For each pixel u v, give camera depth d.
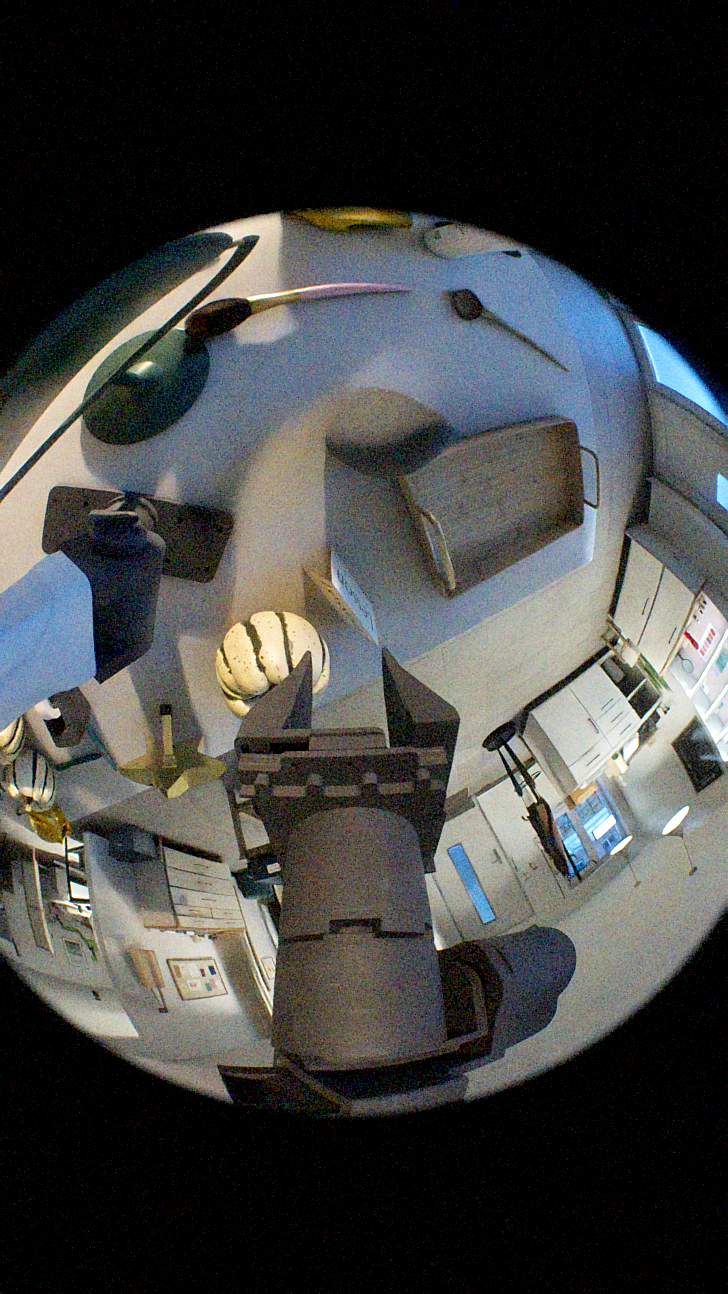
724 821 0.699
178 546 0.260
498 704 2.455
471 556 0.386
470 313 0.149
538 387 0.230
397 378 0.215
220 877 2.635
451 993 0.065
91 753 0.396
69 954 1.792
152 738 0.421
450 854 3.777
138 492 0.217
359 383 0.213
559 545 0.425
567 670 2.610
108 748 0.403
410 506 0.306
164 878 1.971
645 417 0.869
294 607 0.363
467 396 0.238
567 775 2.232
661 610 1.496
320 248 0.069
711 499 0.704
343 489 0.287
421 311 0.154
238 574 0.313
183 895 2.001
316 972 0.060
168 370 0.140
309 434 0.239
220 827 2.419
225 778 1.921
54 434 0.086
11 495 0.134
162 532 0.244
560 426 0.271
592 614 2.133
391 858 0.102
